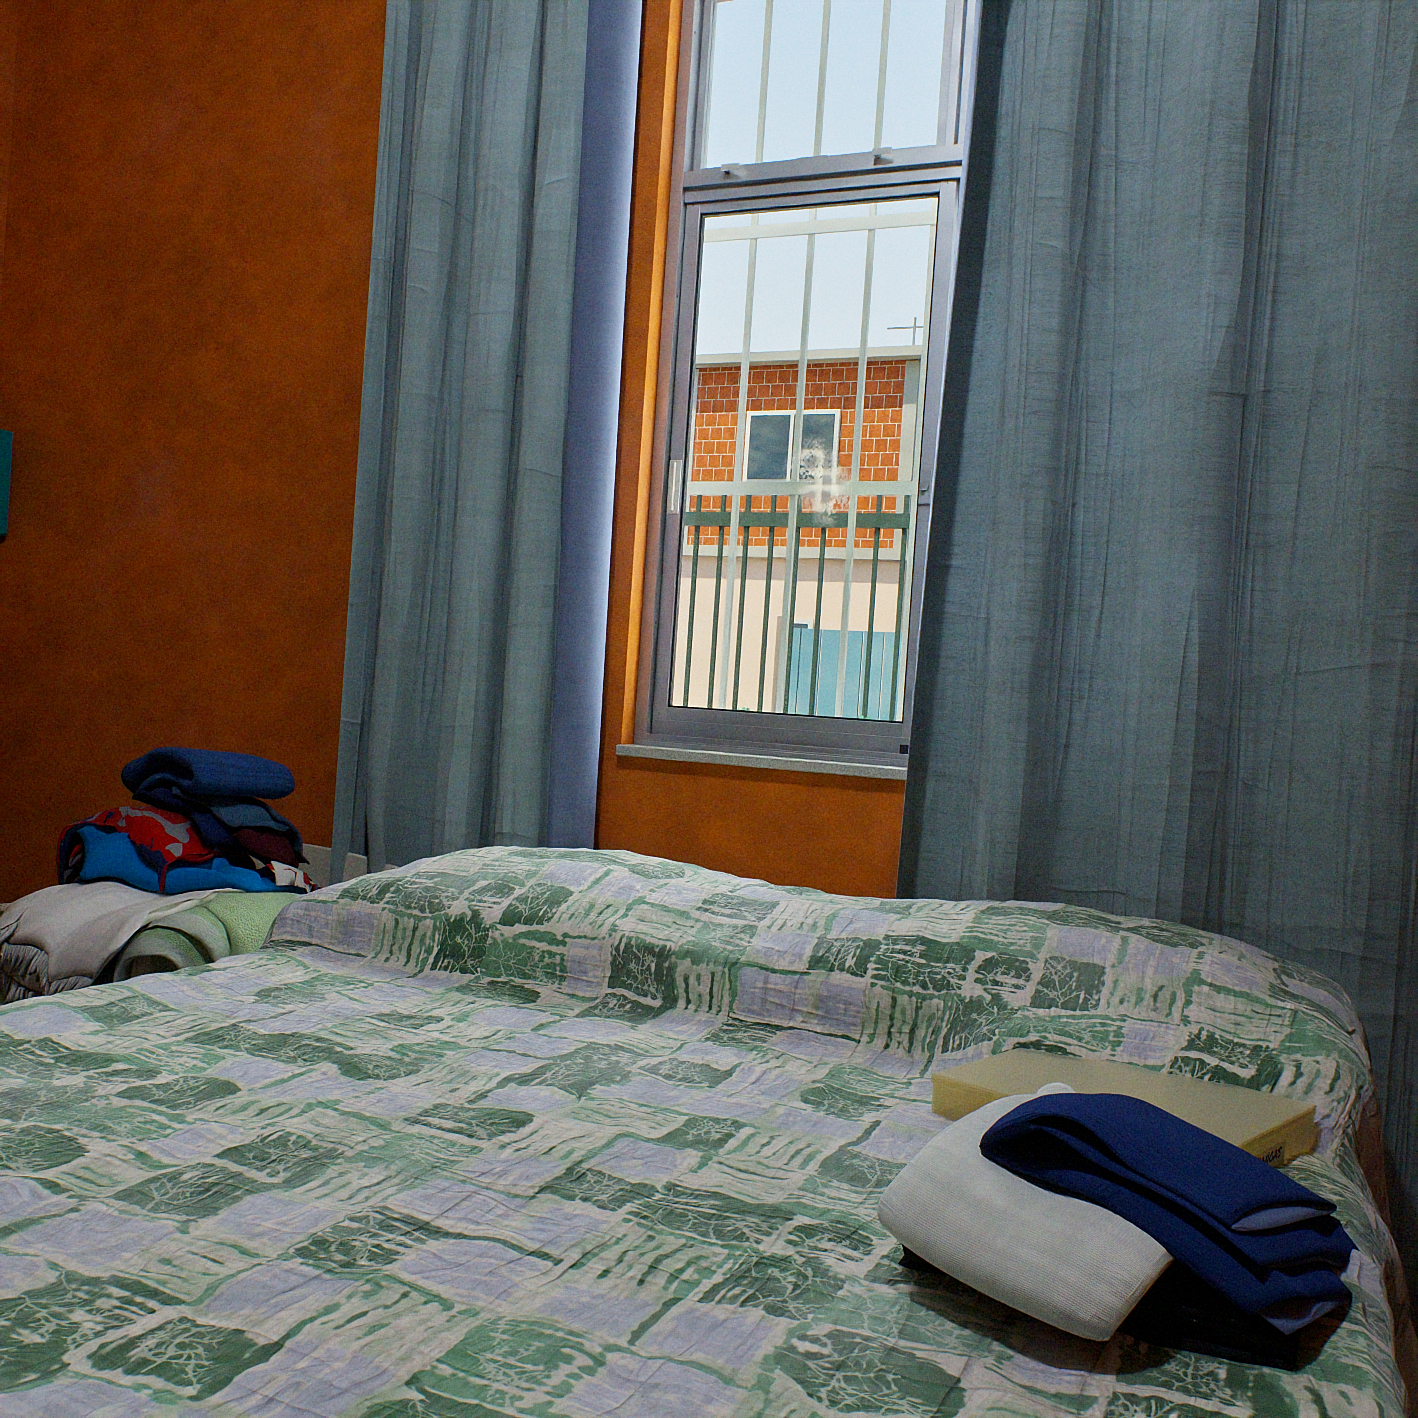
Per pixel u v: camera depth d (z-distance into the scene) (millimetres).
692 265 2516
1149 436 2027
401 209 2567
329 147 2768
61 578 3048
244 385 2847
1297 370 1968
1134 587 2037
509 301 2424
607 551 2391
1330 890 1889
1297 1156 1254
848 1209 1054
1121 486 2067
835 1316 872
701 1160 1146
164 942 2060
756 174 2447
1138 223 2062
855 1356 816
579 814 2370
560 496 2395
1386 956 1862
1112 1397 787
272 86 2830
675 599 2526
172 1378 743
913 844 2184
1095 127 2063
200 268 2900
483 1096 1287
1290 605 1964
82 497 3027
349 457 2736
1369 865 1864
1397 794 1860
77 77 3054
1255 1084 1346
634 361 2483
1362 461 1883
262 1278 870
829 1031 1583
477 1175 1082
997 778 2060
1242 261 1949
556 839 2358
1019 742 2052
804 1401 765
